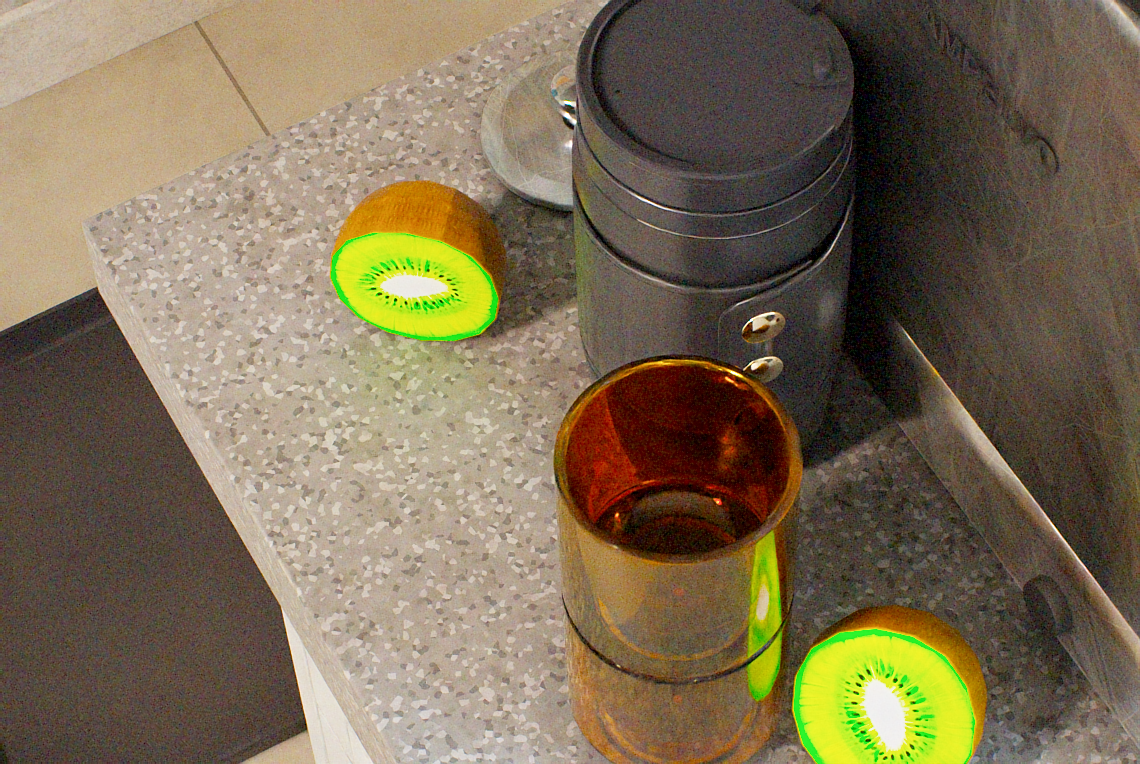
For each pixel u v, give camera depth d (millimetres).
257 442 931
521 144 985
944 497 912
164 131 2188
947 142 781
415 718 875
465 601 897
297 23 2243
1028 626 886
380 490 920
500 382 941
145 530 1988
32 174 2170
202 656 1933
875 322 885
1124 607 806
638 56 804
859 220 861
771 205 790
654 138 788
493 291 922
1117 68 676
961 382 843
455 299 929
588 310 860
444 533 910
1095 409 768
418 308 937
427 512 915
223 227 980
